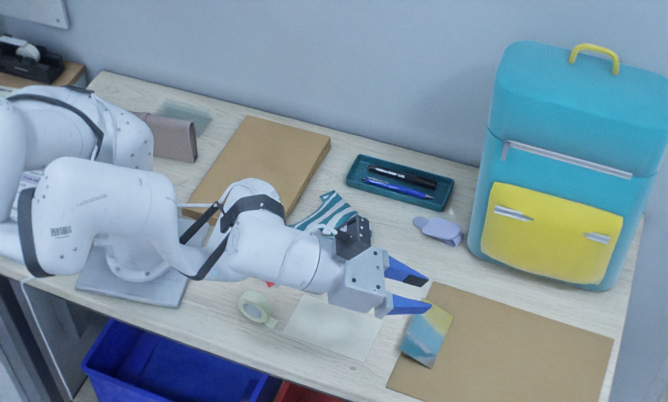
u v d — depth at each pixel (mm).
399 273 1214
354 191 1617
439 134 1646
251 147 1659
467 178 1642
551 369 1348
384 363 1361
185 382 2124
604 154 1244
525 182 1341
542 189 1337
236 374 2143
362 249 1091
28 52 1813
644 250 1651
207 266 1134
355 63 1602
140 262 1440
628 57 1372
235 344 1384
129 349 2177
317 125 1742
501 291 1459
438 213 1580
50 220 980
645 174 1245
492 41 1455
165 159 1673
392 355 1371
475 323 1410
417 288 1463
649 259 1662
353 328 1406
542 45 1304
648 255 1656
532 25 1402
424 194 1594
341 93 1666
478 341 1386
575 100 1215
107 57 1839
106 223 1014
